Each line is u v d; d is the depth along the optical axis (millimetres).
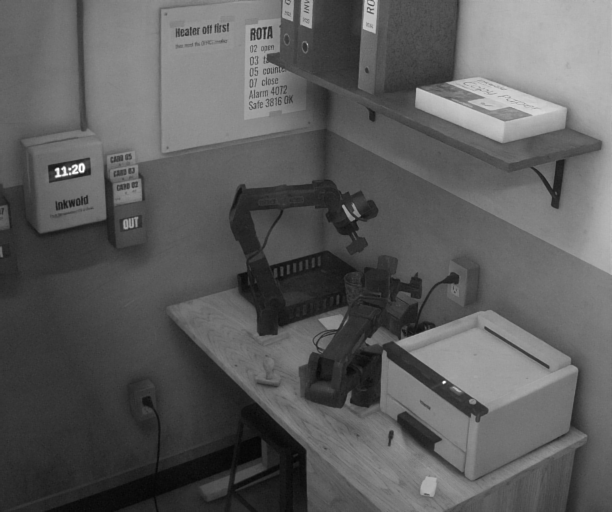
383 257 2422
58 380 2610
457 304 2691
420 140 2690
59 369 2603
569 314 2366
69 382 2638
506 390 2240
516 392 2192
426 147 2675
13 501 2596
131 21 2464
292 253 3101
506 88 2339
